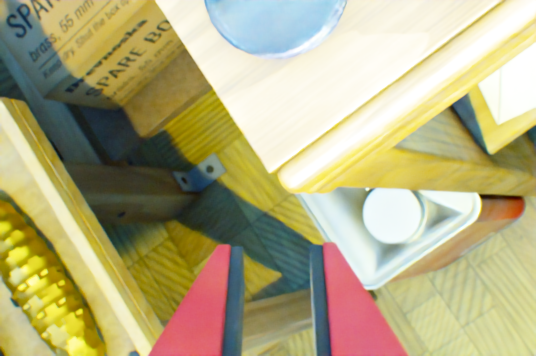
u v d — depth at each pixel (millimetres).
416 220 758
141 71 920
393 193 764
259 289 1071
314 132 342
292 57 345
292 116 345
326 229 800
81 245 606
